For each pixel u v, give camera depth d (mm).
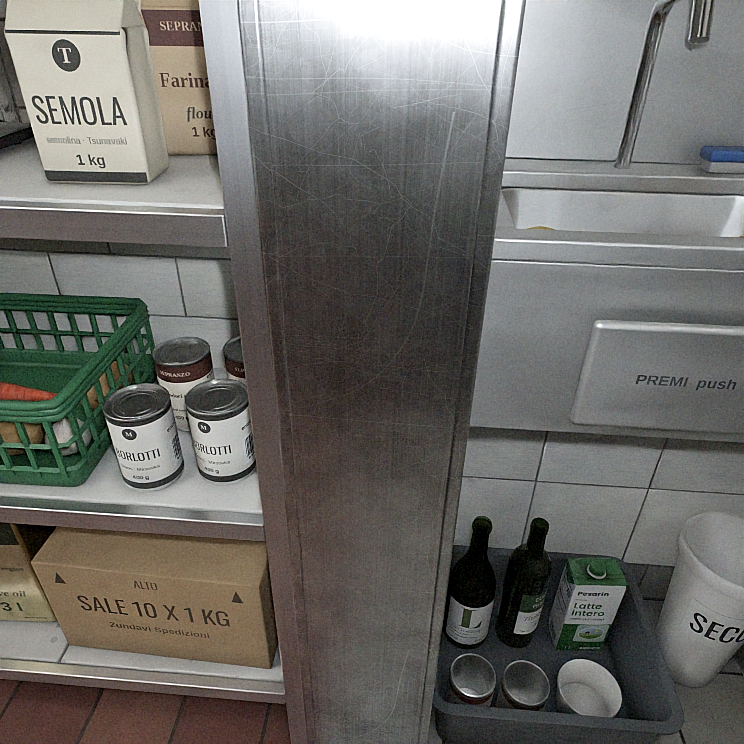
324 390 520
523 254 494
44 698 1010
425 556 629
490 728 907
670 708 875
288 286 467
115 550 832
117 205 489
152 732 966
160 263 876
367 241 442
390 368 502
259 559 822
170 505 690
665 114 697
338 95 388
